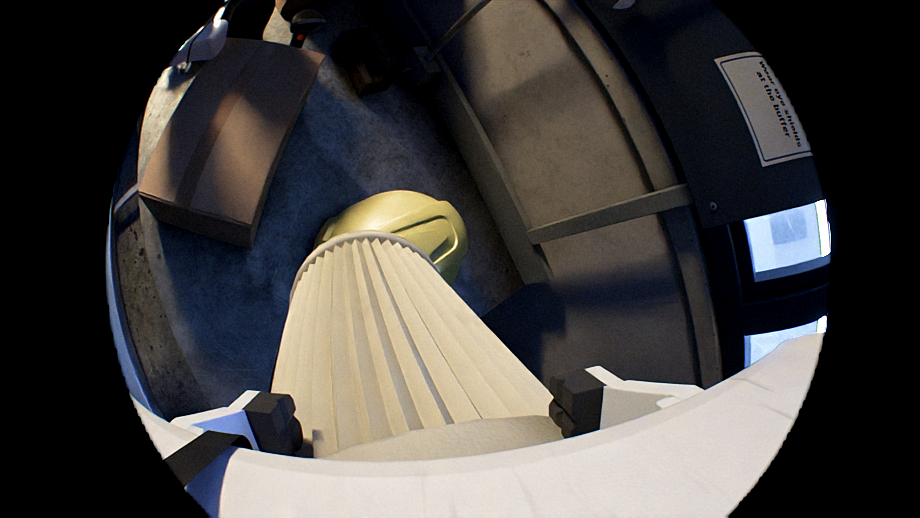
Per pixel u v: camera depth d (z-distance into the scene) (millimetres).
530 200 738
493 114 694
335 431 93
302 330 161
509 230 743
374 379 114
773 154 257
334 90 594
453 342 139
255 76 370
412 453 71
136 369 287
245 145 365
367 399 98
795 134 196
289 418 79
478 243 733
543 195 706
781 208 279
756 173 297
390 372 110
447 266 495
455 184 723
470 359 137
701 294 488
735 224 426
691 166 377
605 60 429
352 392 109
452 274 524
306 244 541
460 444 74
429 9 644
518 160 709
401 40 685
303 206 544
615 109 497
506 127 688
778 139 237
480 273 726
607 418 76
